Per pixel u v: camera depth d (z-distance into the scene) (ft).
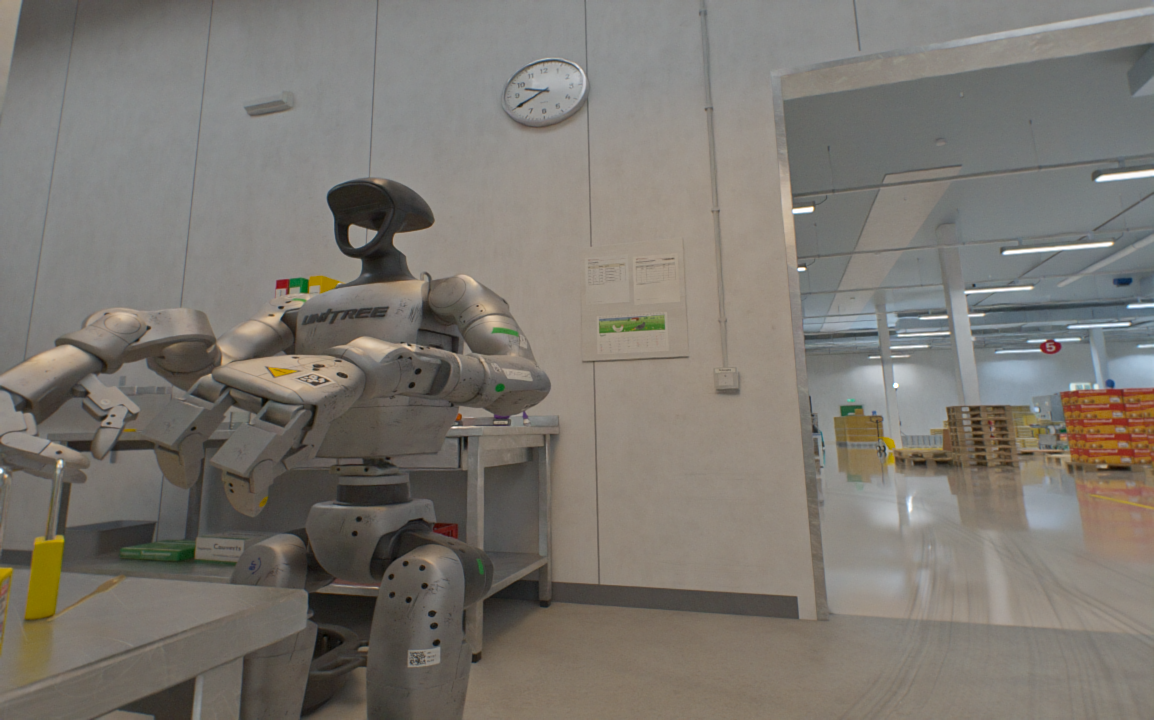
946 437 39.052
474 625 6.090
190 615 1.398
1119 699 5.066
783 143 8.330
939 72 8.472
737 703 5.083
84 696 1.090
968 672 5.658
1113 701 5.031
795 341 7.845
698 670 5.787
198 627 1.319
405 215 2.776
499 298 2.570
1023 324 64.955
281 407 1.264
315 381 1.336
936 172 29.816
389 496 2.500
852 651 6.224
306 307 2.679
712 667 5.855
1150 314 61.428
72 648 1.190
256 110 11.115
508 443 7.182
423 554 2.251
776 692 5.284
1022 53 8.062
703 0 8.972
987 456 32.938
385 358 1.584
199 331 1.948
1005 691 5.245
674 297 8.369
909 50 8.060
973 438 33.401
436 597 2.133
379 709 2.053
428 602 2.124
